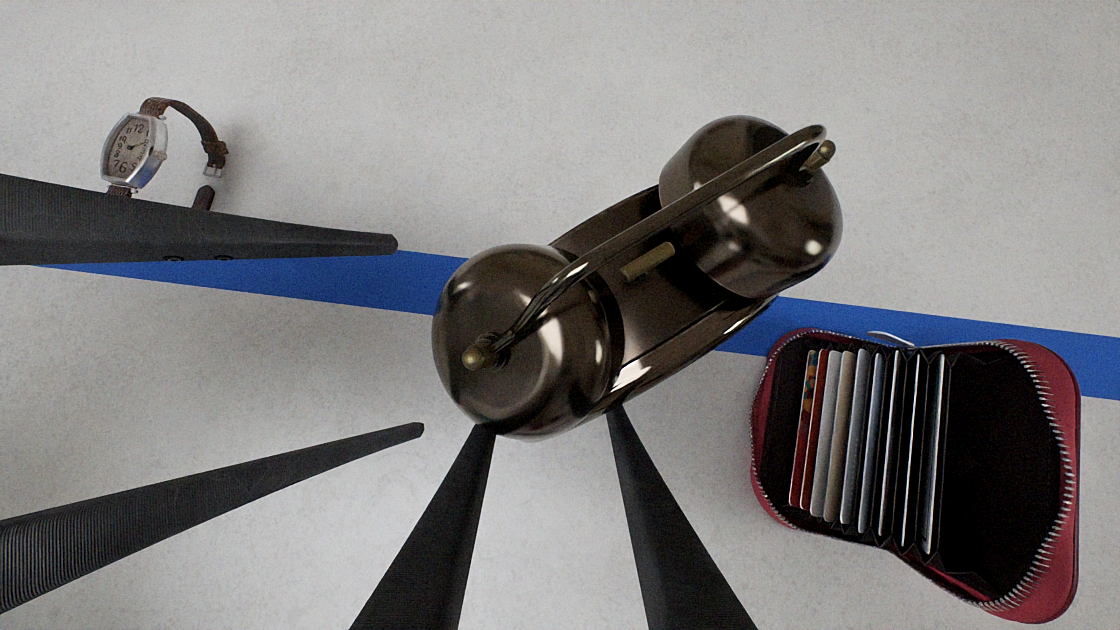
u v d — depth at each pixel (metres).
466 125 0.255
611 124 0.256
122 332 0.231
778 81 0.262
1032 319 0.236
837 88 0.261
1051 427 0.147
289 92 0.259
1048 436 0.147
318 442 0.221
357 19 0.268
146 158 0.198
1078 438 0.139
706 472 0.220
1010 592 0.140
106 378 0.227
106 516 0.069
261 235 0.092
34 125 0.254
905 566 0.212
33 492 0.216
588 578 0.210
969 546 0.168
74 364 0.228
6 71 0.260
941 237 0.244
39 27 0.266
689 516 0.216
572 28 0.268
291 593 0.208
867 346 0.196
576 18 0.269
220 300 0.235
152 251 0.085
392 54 0.264
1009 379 0.166
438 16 0.269
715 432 0.224
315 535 0.213
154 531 0.072
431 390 0.227
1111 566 0.213
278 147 0.252
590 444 0.222
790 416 0.222
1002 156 0.254
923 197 0.249
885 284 0.239
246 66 0.262
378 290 0.236
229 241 0.089
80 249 0.079
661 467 0.220
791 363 0.228
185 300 0.235
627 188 0.249
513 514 0.216
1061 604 0.133
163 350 0.230
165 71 0.261
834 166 0.252
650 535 0.076
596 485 0.218
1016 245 0.243
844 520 0.181
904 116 0.258
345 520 0.215
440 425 0.223
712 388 0.228
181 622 0.206
